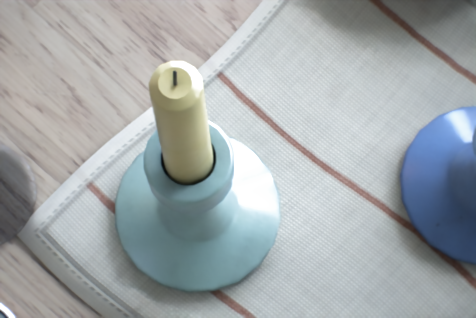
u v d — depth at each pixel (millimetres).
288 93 587
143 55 596
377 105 585
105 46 597
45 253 564
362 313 554
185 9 603
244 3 604
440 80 589
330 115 584
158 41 598
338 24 598
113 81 591
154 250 552
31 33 600
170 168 459
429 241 558
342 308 555
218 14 602
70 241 566
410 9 601
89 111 587
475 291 557
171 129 402
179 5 604
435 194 558
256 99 587
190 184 475
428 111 584
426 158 566
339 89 588
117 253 564
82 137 583
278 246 564
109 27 600
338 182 574
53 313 557
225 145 475
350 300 556
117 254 564
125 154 578
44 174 577
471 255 555
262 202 560
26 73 593
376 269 561
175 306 556
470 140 563
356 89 588
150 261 553
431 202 559
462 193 548
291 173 575
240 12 602
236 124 583
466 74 590
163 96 381
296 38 596
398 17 599
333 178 575
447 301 556
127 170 569
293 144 580
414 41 595
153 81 384
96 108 587
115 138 581
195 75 384
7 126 585
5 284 561
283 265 561
